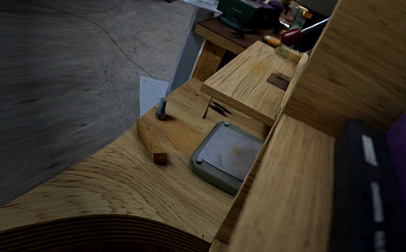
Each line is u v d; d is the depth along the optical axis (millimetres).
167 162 556
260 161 257
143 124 567
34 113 1176
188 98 843
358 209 129
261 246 102
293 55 786
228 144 693
